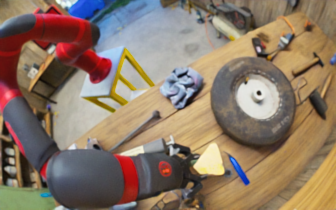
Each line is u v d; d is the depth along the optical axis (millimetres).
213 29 1711
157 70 1740
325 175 153
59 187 108
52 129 2146
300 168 304
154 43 1932
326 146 253
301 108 366
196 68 557
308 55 398
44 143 209
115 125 587
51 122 2228
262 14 963
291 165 325
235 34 1217
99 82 808
